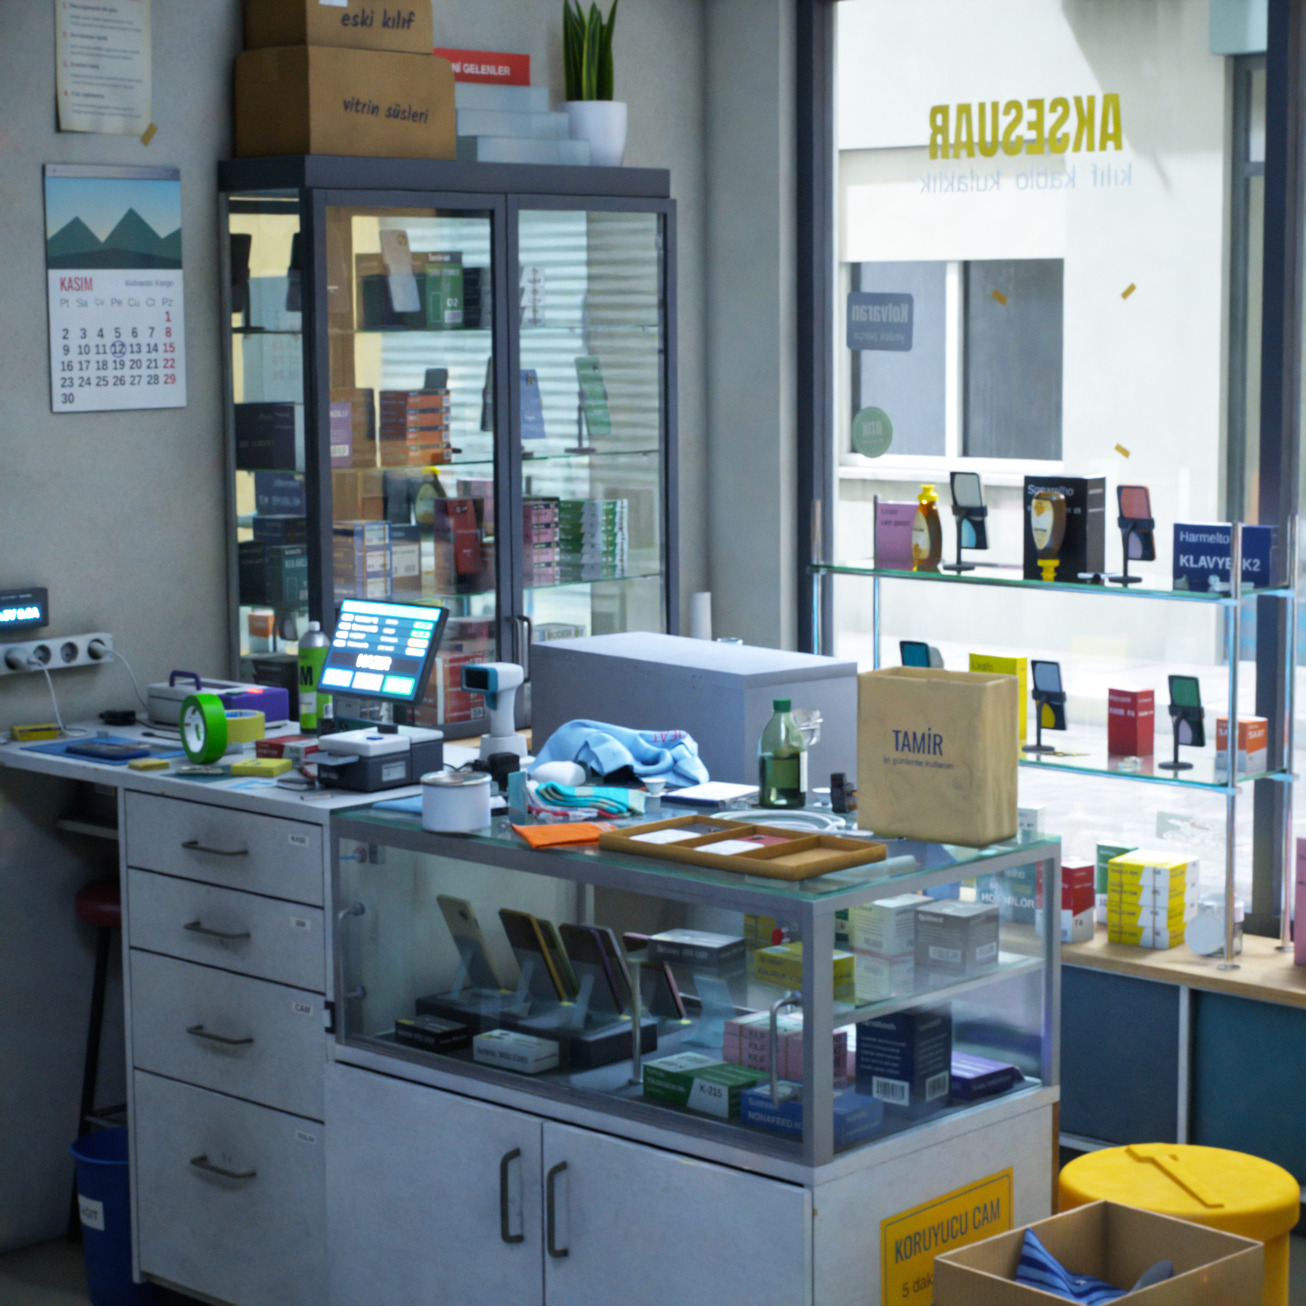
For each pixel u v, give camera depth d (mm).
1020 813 5770
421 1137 4283
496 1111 4163
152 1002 4748
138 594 5400
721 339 6448
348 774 4536
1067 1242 4017
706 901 3865
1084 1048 5542
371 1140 4364
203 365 5468
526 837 4111
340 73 5354
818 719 4935
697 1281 3916
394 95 5459
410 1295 4335
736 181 6373
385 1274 4371
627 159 6254
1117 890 5576
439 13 5829
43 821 5251
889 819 4124
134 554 5386
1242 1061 5320
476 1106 4192
